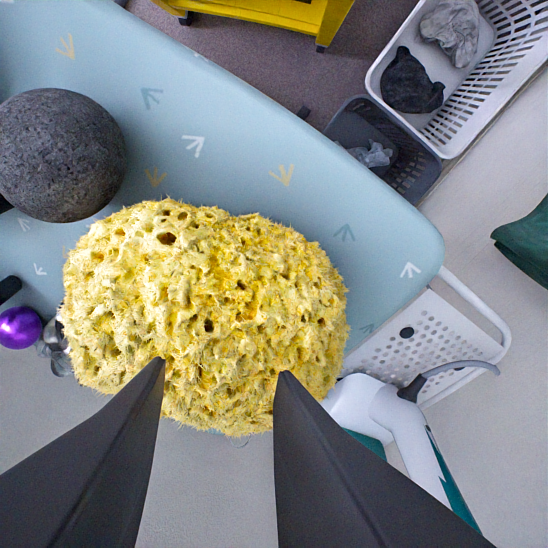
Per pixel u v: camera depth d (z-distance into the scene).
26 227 0.198
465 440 0.360
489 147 0.633
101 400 0.318
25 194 0.108
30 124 0.099
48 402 0.278
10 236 0.205
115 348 0.103
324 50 0.785
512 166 0.538
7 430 0.239
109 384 0.104
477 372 0.274
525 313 0.380
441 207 0.708
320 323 0.121
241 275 0.110
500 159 0.581
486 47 0.719
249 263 0.111
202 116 0.150
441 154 0.690
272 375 0.110
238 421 0.120
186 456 0.328
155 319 0.100
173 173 0.168
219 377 0.099
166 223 0.110
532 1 0.563
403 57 0.732
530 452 0.286
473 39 0.667
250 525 0.301
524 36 0.673
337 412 0.267
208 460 0.339
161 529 0.253
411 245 0.180
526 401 0.318
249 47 0.798
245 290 0.111
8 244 0.209
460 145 0.682
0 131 0.098
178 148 0.160
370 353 0.266
